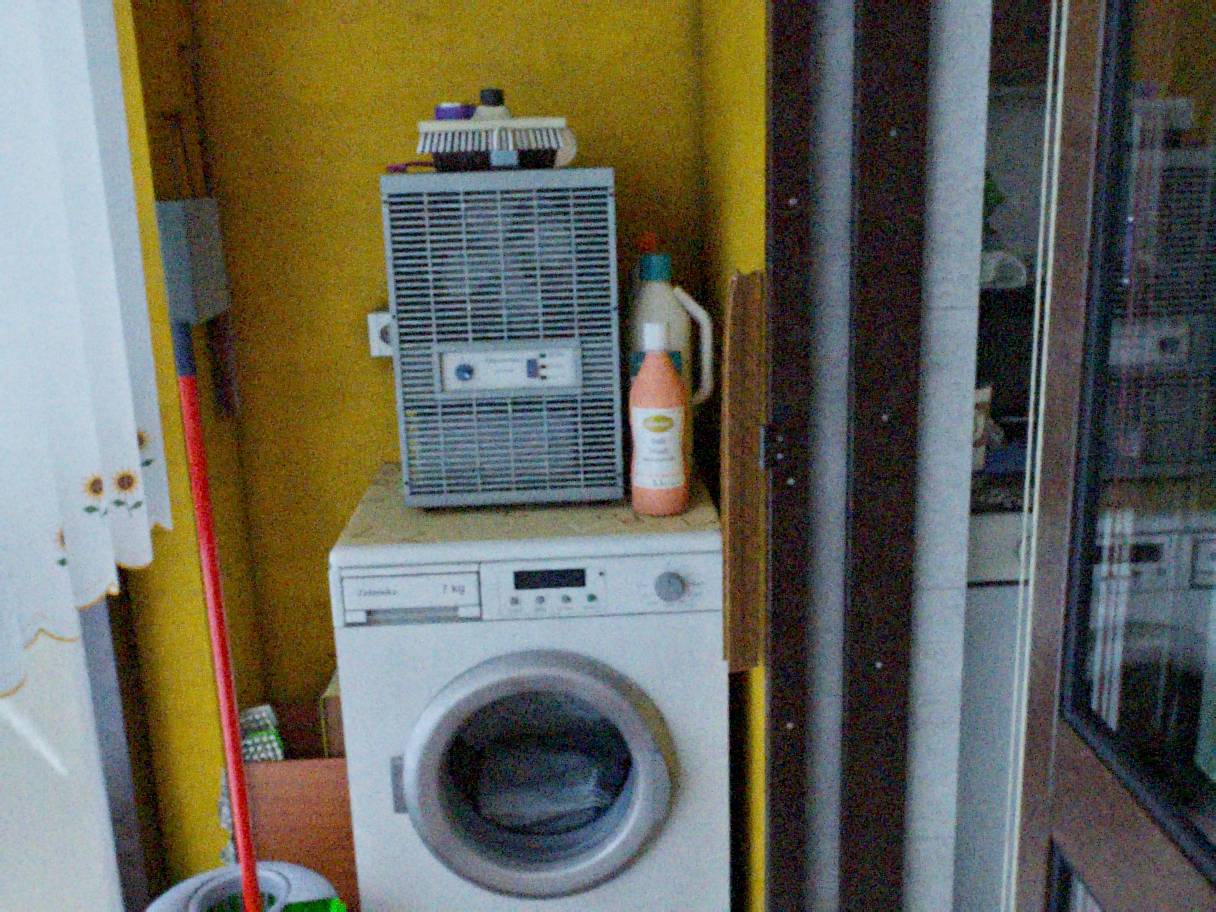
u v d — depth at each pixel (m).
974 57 1.523
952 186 1.562
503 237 1.933
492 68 2.206
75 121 1.611
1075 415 0.924
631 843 1.885
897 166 1.523
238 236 2.261
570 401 1.932
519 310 1.865
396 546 1.803
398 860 1.915
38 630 1.474
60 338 1.537
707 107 2.142
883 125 1.510
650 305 1.956
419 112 2.220
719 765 1.897
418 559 1.793
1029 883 1.058
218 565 1.701
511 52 2.201
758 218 1.633
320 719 2.458
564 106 2.228
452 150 1.925
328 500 2.395
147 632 2.099
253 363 2.321
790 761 1.706
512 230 2.029
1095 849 0.920
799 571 1.636
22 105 1.464
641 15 2.194
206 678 2.125
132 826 2.074
